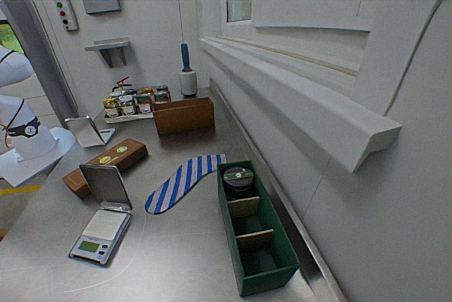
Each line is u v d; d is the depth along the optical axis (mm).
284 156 300
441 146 90
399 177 119
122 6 1167
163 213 324
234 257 214
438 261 94
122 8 1175
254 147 406
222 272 241
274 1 416
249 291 202
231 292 220
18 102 537
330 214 203
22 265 230
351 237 172
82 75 1372
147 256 259
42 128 644
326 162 200
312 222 241
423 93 96
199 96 845
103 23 1200
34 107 1289
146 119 653
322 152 205
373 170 141
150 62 1446
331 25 267
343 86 160
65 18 1074
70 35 1185
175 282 230
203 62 1293
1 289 203
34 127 599
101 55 1324
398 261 121
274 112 313
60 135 767
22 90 1192
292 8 354
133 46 1345
